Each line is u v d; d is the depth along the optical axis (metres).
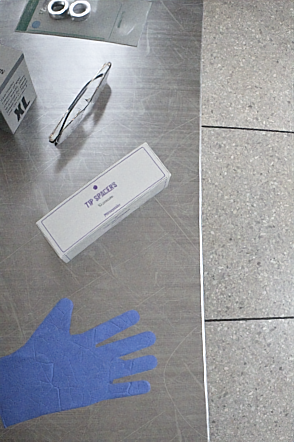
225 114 1.597
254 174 1.610
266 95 1.650
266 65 1.661
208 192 1.557
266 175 1.623
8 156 0.557
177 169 0.626
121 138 0.606
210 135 1.575
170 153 0.625
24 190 0.561
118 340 0.584
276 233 1.616
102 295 0.584
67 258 0.552
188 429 0.601
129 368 0.584
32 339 0.550
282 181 1.639
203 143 1.565
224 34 1.623
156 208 0.614
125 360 0.584
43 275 0.562
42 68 0.577
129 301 0.593
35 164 0.568
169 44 0.636
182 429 0.599
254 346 1.560
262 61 1.658
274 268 1.603
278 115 1.657
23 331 0.548
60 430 0.551
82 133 0.590
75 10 0.594
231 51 1.625
